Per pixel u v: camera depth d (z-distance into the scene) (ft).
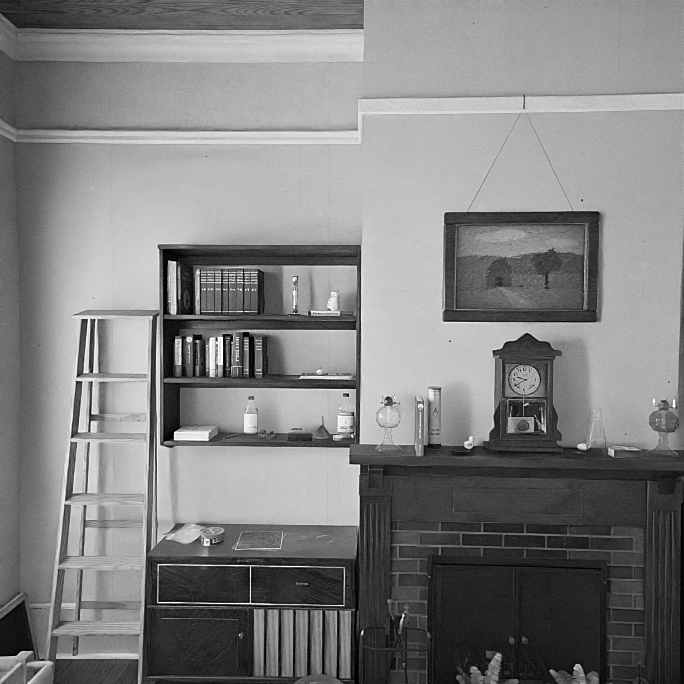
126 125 9.889
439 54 8.393
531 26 8.339
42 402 10.086
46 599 10.190
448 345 8.517
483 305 8.435
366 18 8.412
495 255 8.407
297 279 9.427
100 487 10.099
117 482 10.086
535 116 8.375
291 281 9.878
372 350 8.557
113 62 9.863
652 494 8.341
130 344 10.004
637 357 8.433
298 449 9.964
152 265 9.949
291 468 9.978
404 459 7.818
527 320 8.364
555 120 8.368
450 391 8.537
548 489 8.407
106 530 10.119
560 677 7.912
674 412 8.440
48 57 9.853
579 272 8.376
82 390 10.057
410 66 8.412
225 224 9.885
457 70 8.392
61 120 9.923
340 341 9.882
